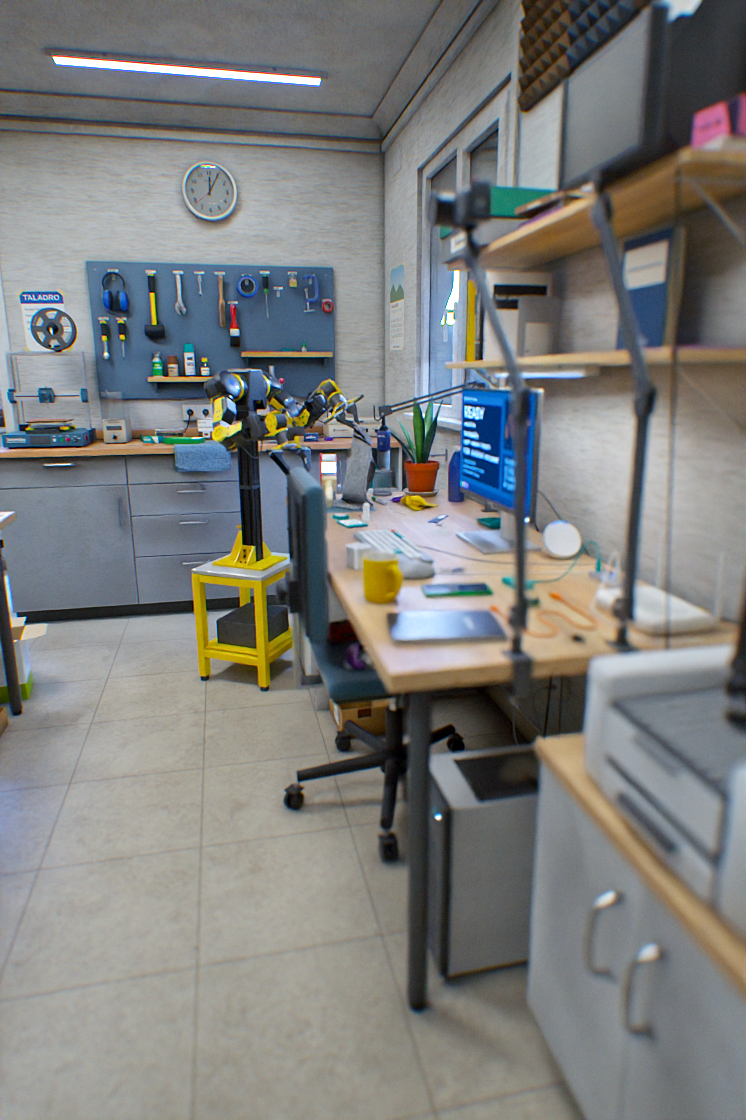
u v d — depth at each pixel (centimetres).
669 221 151.8
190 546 359.8
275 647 285.1
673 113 125.3
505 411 184.5
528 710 239.7
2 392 373.7
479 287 126.8
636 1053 94.0
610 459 180.2
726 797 75.3
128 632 344.1
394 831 192.3
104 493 344.6
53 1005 139.5
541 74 200.4
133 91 339.0
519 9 215.8
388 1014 137.1
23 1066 127.1
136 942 154.9
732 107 112.9
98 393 384.6
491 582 164.0
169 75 321.3
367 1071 125.8
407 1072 125.6
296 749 235.0
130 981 144.9
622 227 159.1
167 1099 121.2
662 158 126.8
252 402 271.0
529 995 129.1
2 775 220.5
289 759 228.8
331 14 268.2
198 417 395.0
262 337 393.1
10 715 259.9
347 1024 135.0
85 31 280.2
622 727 94.2
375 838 189.4
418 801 125.9
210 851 184.6
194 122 361.9
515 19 218.9
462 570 174.3
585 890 105.5
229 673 295.7
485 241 187.8
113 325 375.4
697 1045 81.0
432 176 323.0
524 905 144.3
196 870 177.5
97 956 151.2
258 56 302.9
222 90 338.4
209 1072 125.8
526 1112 118.7
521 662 118.1
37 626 280.8
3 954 151.9
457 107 272.5
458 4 254.6
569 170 132.0
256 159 373.8
